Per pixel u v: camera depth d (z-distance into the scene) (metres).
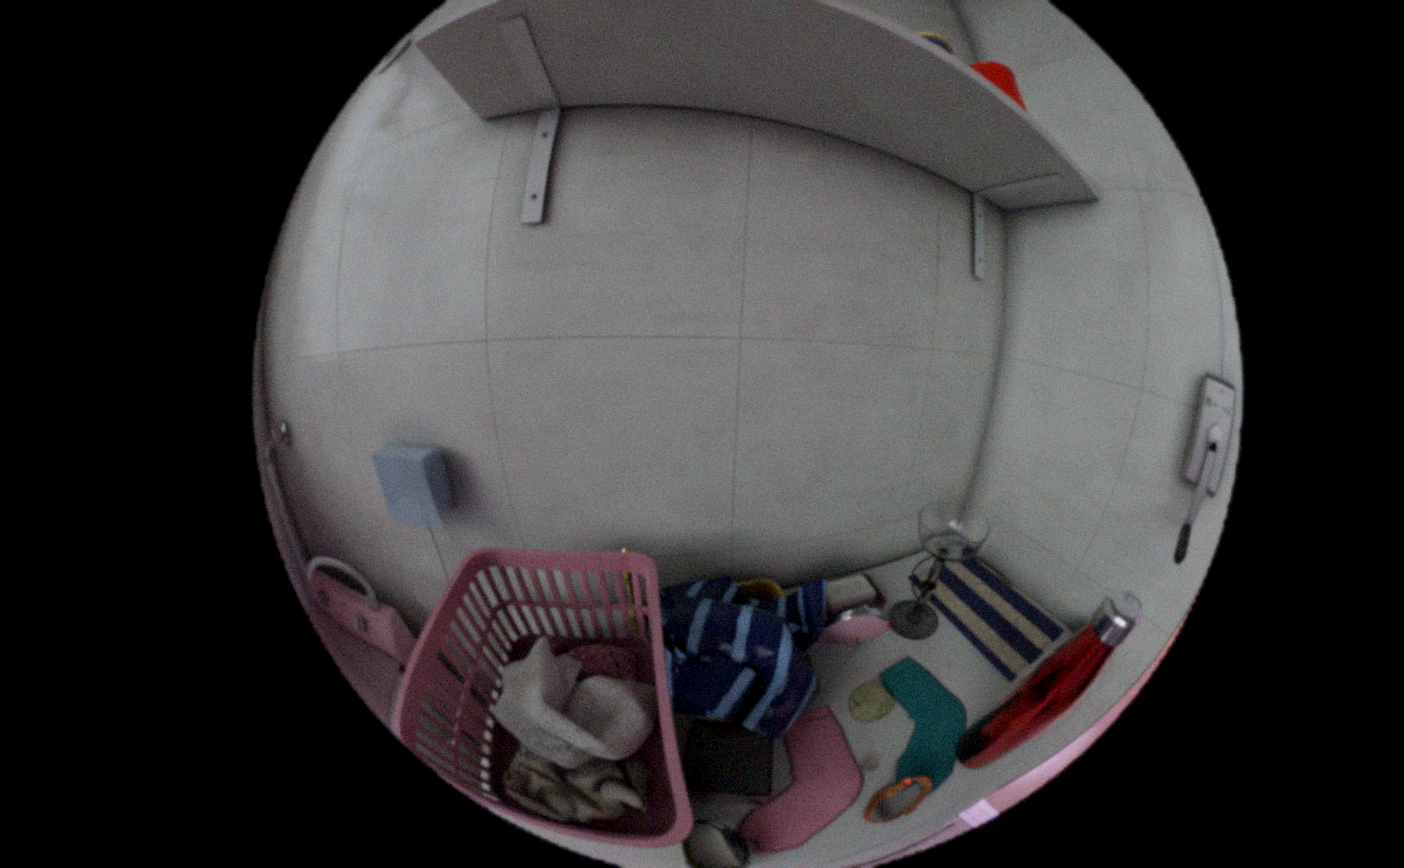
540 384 0.335
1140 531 0.214
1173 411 0.186
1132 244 0.224
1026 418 0.457
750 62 0.214
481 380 0.313
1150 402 0.228
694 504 0.418
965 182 0.392
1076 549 0.323
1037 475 0.425
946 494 0.552
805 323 0.400
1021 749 0.124
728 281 0.365
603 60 0.191
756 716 0.208
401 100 0.157
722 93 0.269
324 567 0.231
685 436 0.394
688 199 0.331
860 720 0.247
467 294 0.287
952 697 0.249
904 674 0.302
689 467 0.404
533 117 0.254
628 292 0.340
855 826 0.103
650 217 0.326
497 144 0.250
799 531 0.473
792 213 0.364
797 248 0.376
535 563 0.298
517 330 0.315
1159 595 0.133
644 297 0.346
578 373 0.345
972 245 0.443
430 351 0.285
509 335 0.313
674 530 0.419
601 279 0.329
